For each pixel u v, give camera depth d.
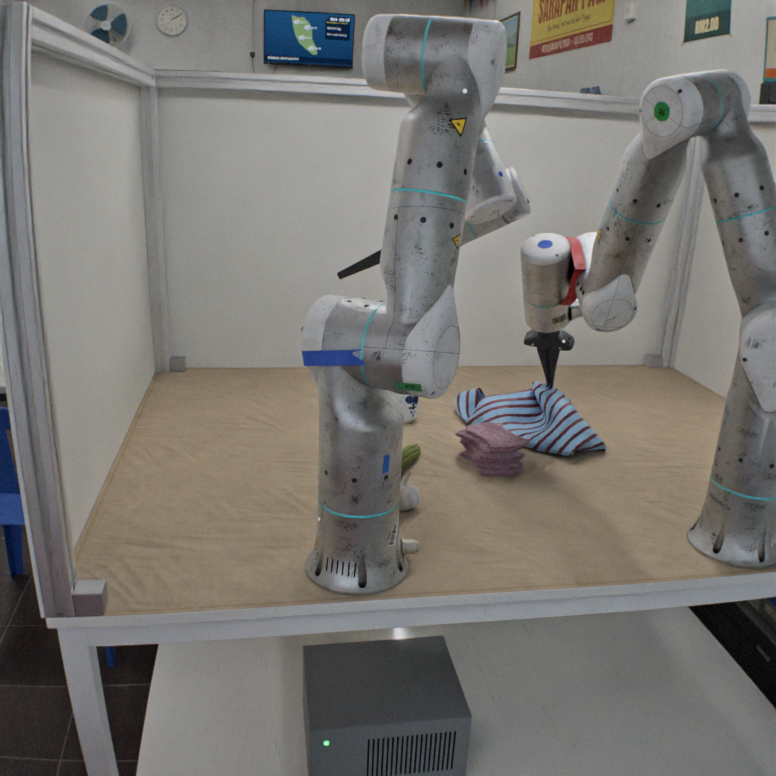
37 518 0.931
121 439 1.542
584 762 1.606
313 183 1.951
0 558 2.662
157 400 1.802
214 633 1.044
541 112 1.990
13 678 2.062
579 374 2.172
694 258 2.157
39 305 0.868
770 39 1.906
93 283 1.307
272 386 1.941
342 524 1.051
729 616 2.213
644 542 1.252
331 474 1.036
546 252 1.420
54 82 1.028
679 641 2.031
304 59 7.290
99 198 1.355
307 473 1.447
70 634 1.006
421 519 1.291
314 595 1.064
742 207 1.116
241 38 7.219
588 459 1.577
